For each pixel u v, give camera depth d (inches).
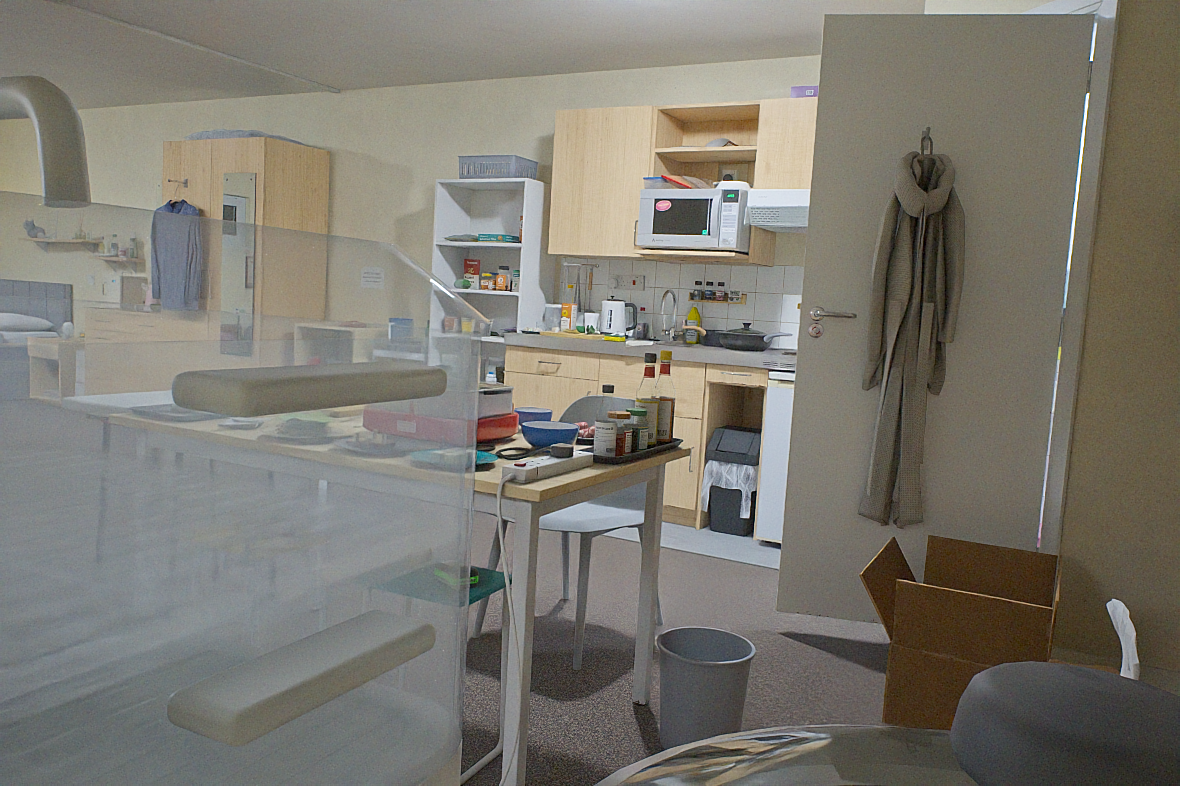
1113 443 114.38
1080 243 115.08
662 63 204.38
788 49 187.59
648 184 194.39
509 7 171.00
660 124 194.70
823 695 108.89
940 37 118.25
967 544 118.34
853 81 120.83
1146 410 112.49
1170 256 110.39
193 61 229.12
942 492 122.92
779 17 167.45
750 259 185.01
